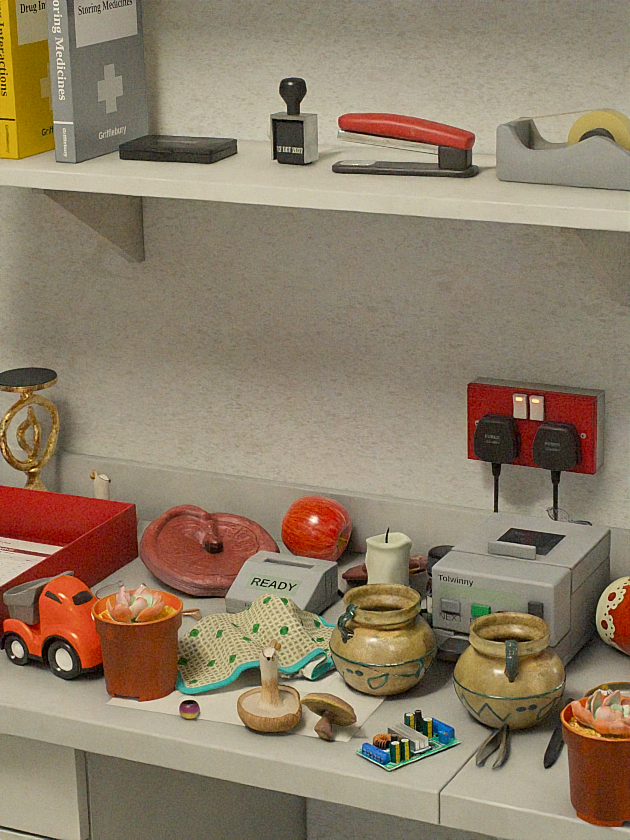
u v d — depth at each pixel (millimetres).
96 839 2092
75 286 2483
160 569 2279
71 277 2482
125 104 2273
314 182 2064
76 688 2051
